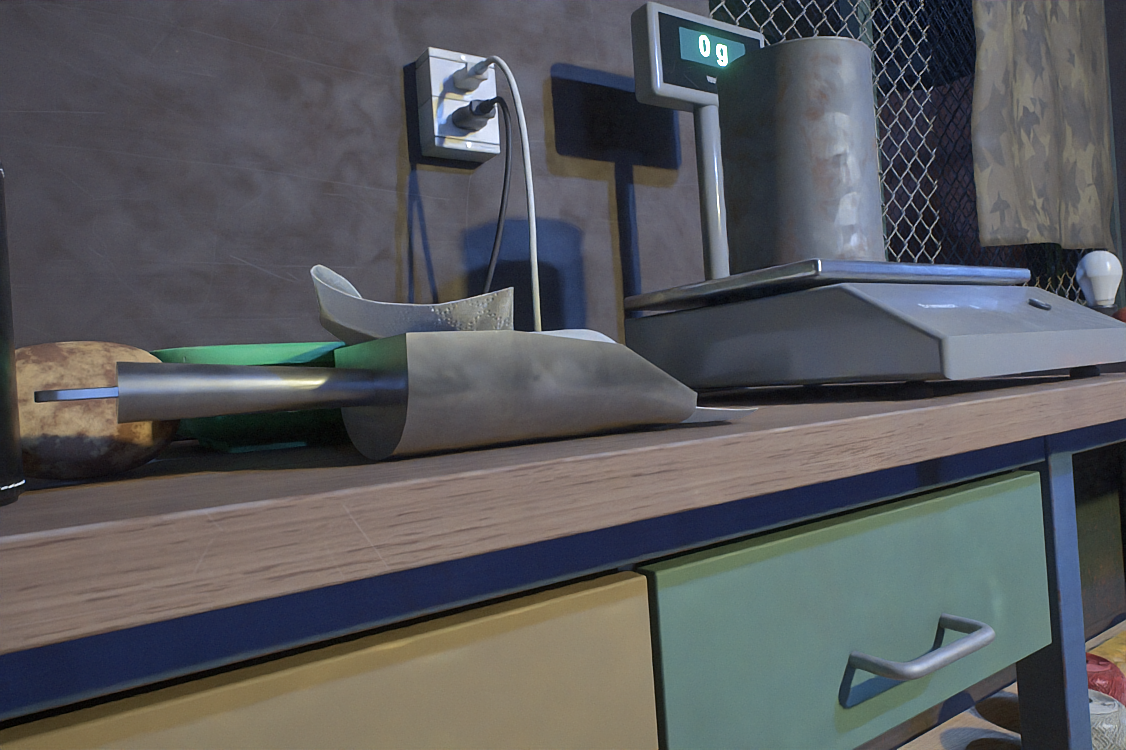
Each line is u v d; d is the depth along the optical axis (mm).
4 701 234
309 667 283
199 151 660
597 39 910
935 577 514
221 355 394
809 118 586
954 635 524
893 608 487
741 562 412
